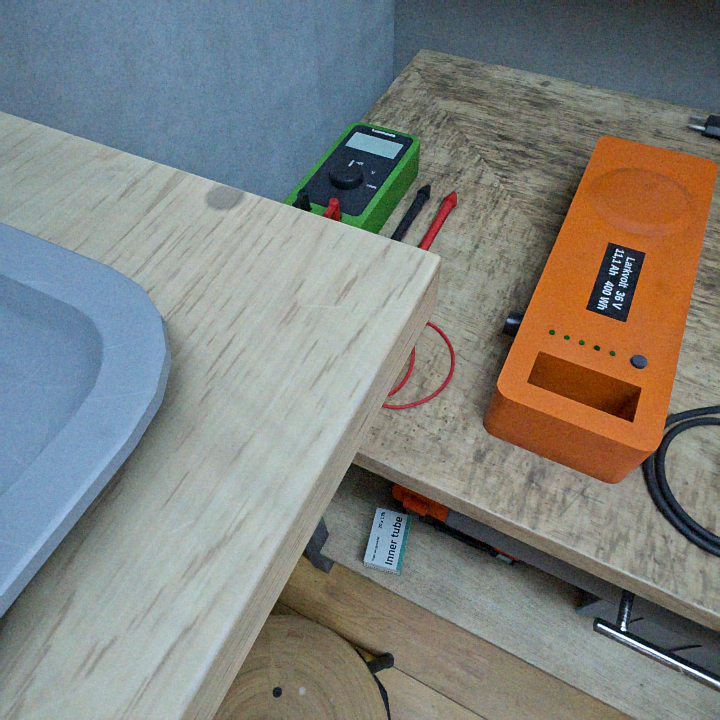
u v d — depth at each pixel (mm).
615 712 1046
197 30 419
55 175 151
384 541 984
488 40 692
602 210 453
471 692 1071
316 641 704
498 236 526
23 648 84
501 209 548
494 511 374
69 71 337
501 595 968
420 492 408
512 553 510
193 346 116
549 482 385
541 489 382
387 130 563
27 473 79
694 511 370
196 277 127
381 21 695
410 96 670
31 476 79
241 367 113
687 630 457
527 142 610
